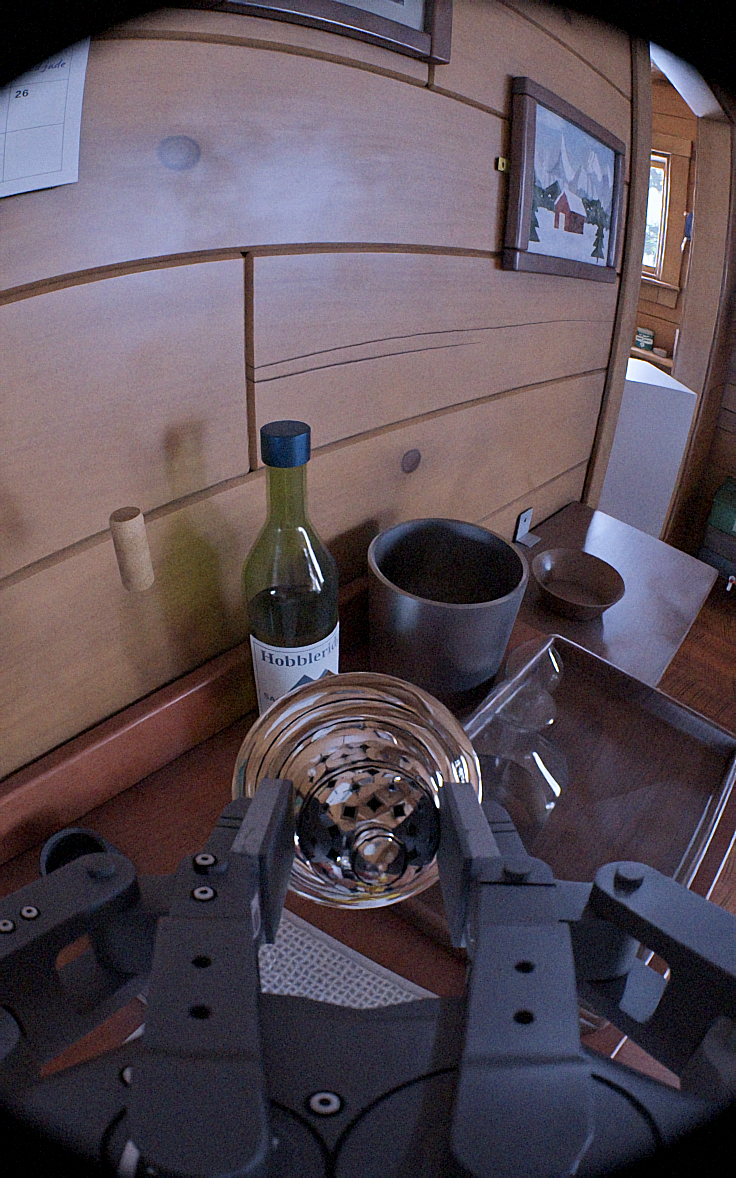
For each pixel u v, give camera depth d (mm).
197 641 503
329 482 537
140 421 363
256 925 86
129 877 78
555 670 622
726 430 2170
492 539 595
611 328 864
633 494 1392
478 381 641
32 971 55
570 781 500
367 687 170
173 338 349
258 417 440
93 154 229
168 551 435
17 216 220
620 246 763
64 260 261
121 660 445
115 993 70
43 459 320
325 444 513
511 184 494
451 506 722
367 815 116
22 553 337
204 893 76
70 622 391
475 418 671
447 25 295
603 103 536
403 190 416
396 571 623
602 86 512
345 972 356
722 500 1950
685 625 754
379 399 534
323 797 121
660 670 676
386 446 574
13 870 389
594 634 732
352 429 527
